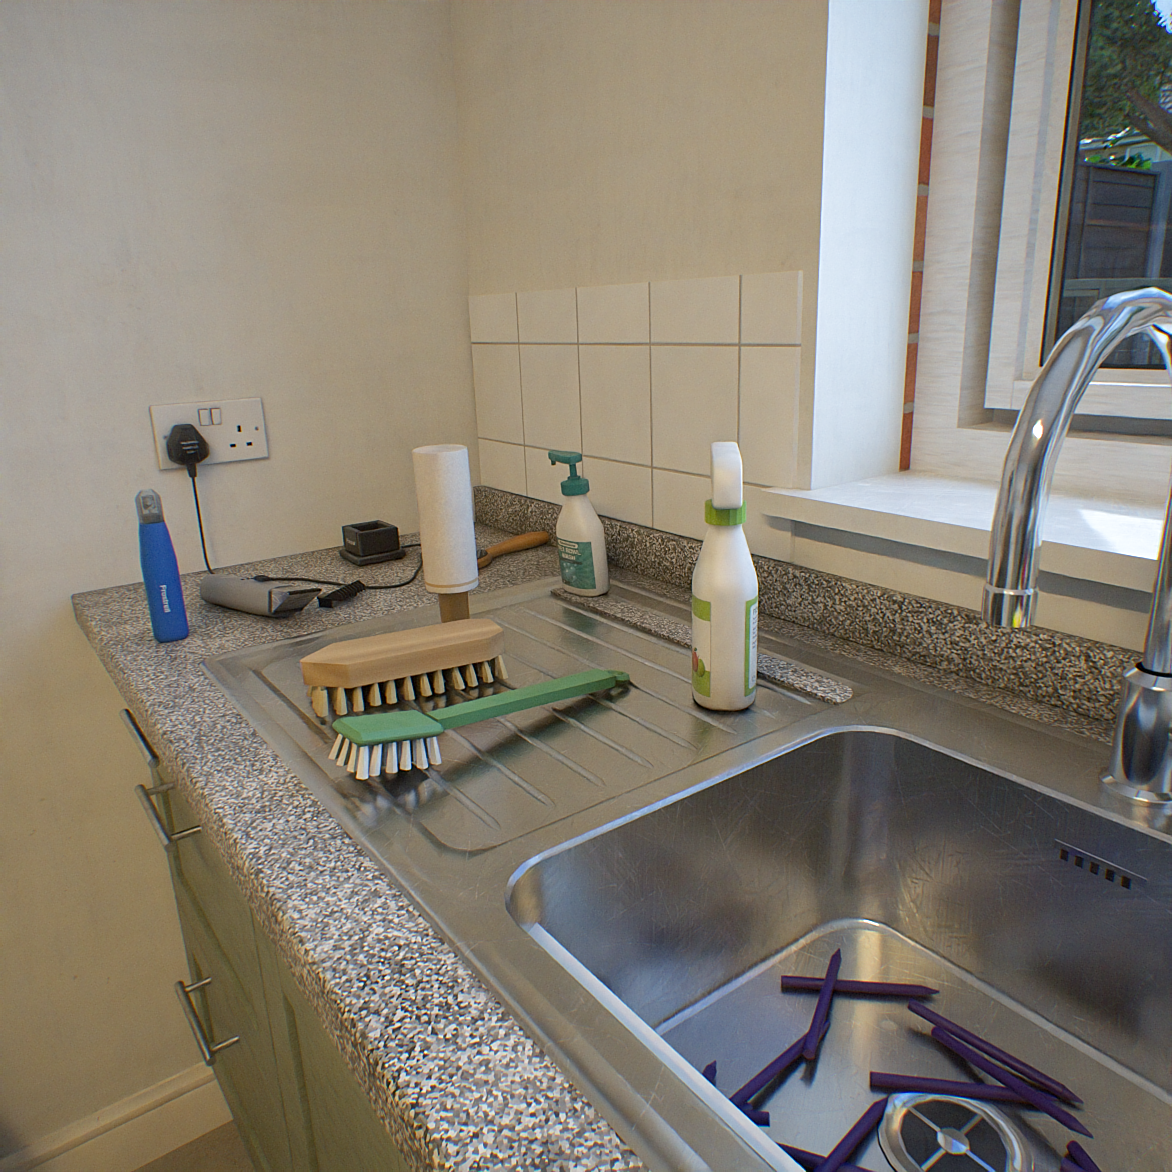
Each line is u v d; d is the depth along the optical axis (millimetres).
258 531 1308
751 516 1011
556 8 1120
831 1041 635
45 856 1231
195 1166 1389
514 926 501
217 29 1144
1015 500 433
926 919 716
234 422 1248
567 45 1117
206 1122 1442
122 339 1154
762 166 911
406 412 1404
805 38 842
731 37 911
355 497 1385
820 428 931
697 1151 363
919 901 719
